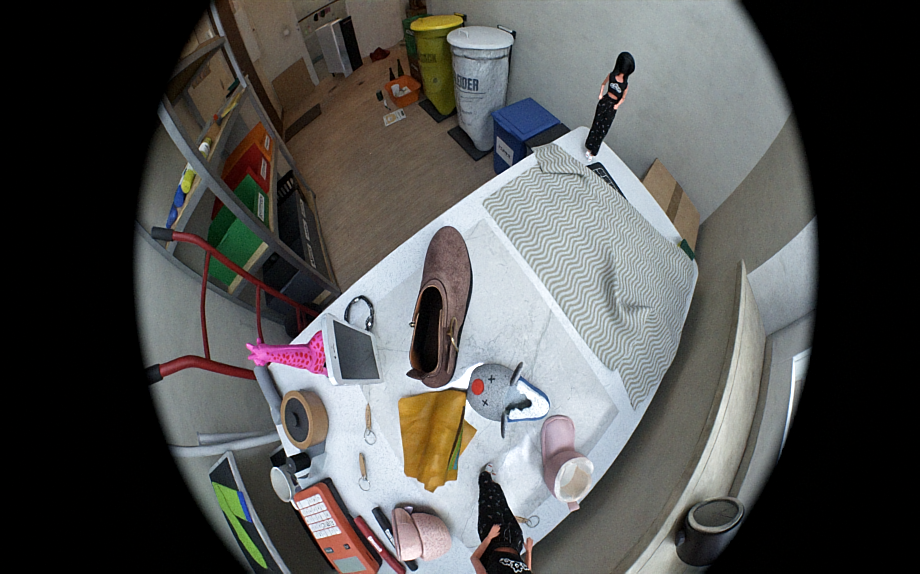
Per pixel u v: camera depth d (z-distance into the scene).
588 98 0.924
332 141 1.674
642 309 0.354
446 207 1.370
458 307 0.323
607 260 0.409
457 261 0.351
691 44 0.304
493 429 0.317
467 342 0.371
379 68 2.268
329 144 1.660
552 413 0.325
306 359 0.259
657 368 0.341
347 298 0.393
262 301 0.788
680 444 0.195
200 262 0.366
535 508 0.258
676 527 0.085
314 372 0.282
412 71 1.798
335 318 0.245
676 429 0.229
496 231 0.452
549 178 0.507
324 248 1.189
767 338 0.155
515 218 0.463
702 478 0.106
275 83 1.716
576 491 0.218
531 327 0.382
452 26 1.076
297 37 1.521
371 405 0.322
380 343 0.364
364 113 1.817
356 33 2.131
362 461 0.271
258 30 0.933
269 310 0.826
